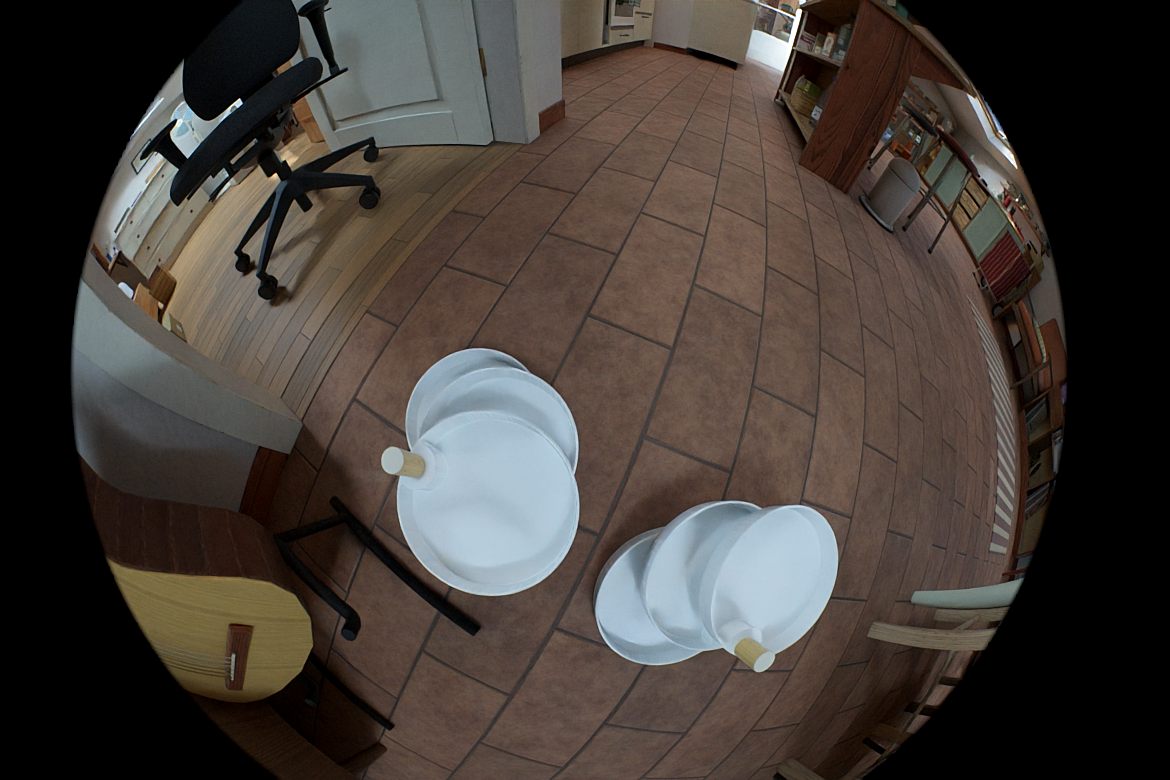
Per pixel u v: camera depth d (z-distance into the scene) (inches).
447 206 24.16
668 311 19.56
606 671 11.40
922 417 16.03
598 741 8.98
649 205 23.81
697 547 12.81
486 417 13.53
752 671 10.48
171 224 26.10
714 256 21.63
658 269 20.93
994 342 20.62
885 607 10.01
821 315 19.81
